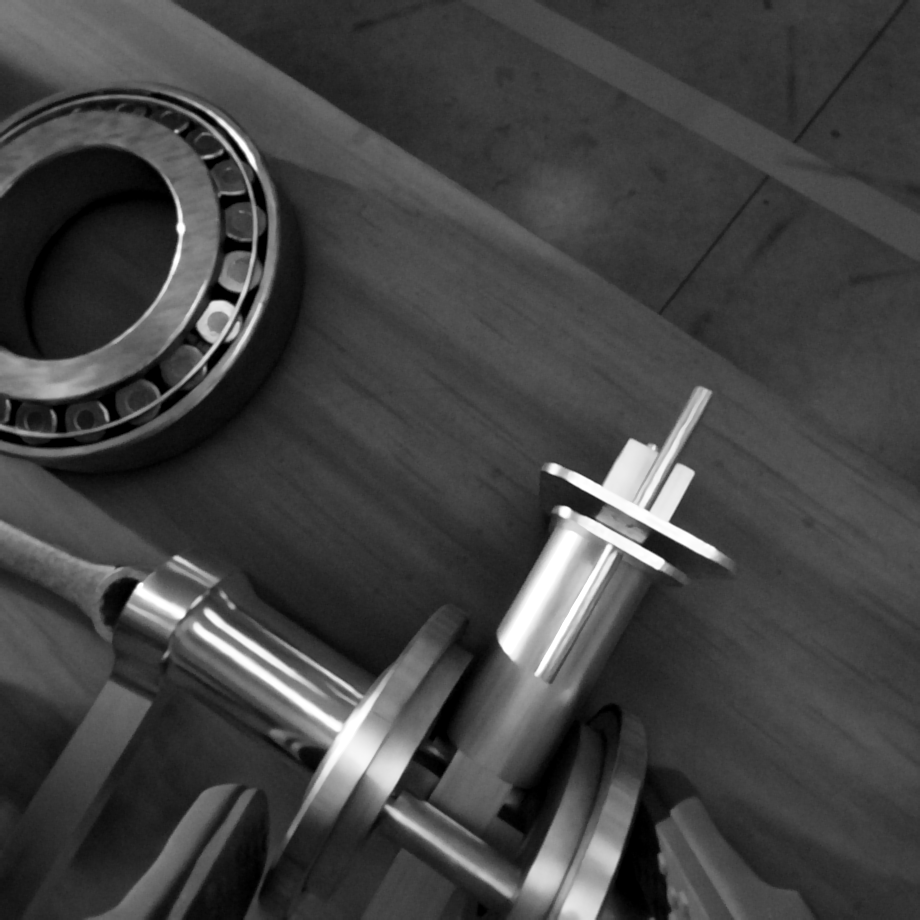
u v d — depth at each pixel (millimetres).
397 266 185
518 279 180
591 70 1220
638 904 107
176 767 164
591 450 167
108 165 185
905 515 155
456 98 1244
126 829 162
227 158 181
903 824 141
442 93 1250
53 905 160
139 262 196
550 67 1233
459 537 167
